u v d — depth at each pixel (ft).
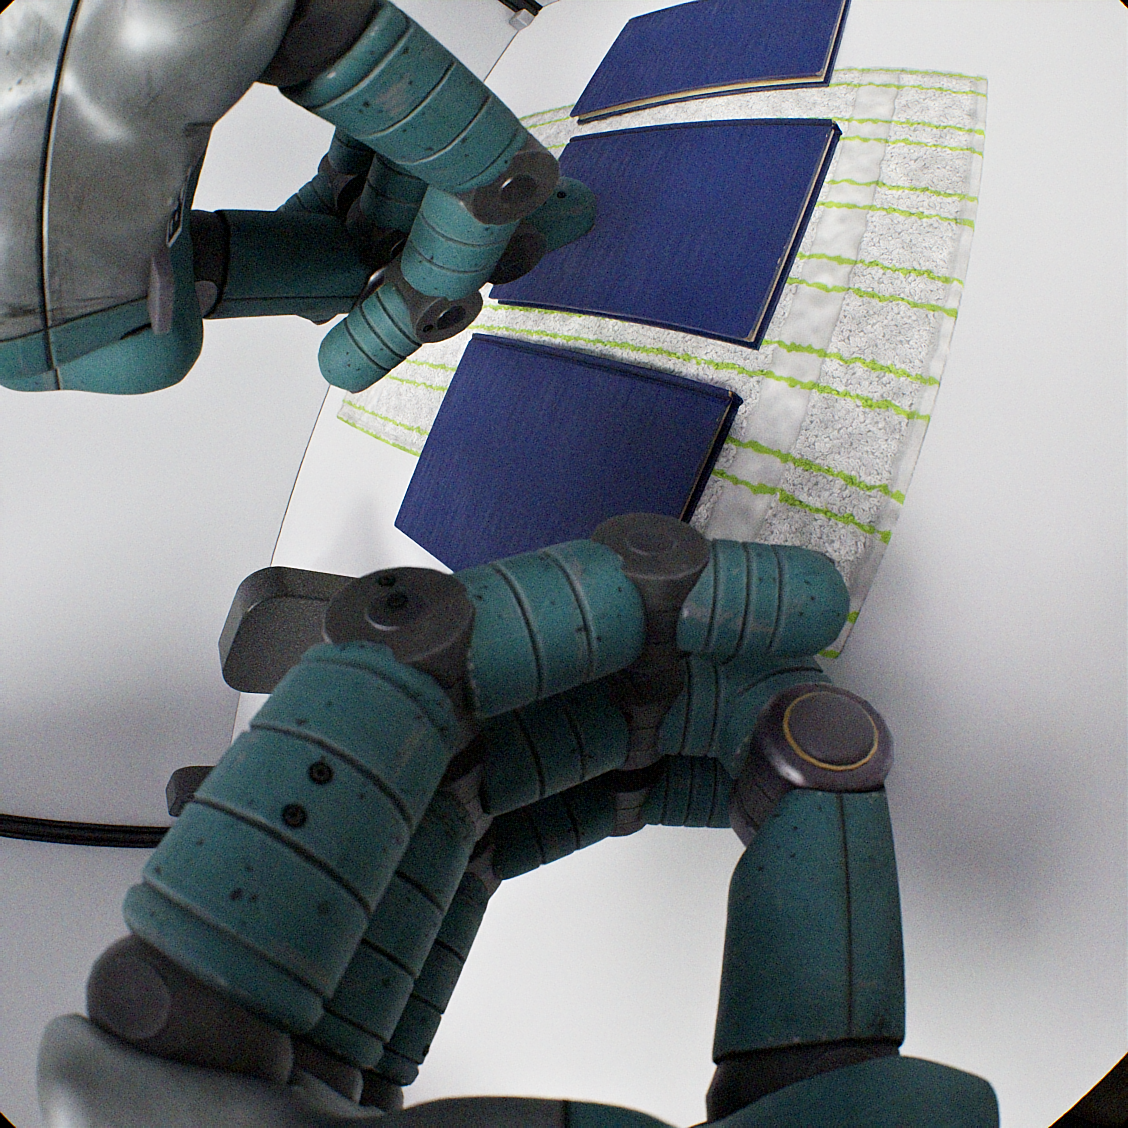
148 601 1.544
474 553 1.024
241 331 1.467
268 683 1.194
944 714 0.546
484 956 0.923
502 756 0.419
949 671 0.552
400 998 0.287
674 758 0.558
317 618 1.131
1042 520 0.499
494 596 0.361
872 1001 0.234
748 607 0.400
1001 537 0.531
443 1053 0.951
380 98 0.291
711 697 0.469
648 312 0.853
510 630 0.354
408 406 1.336
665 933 0.713
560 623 0.365
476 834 0.436
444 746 0.315
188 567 1.609
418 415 1.298
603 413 0.880
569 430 0.921
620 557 0.400
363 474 1.451
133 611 1.515
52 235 0.196
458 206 0.469
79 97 0.166
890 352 0.633
